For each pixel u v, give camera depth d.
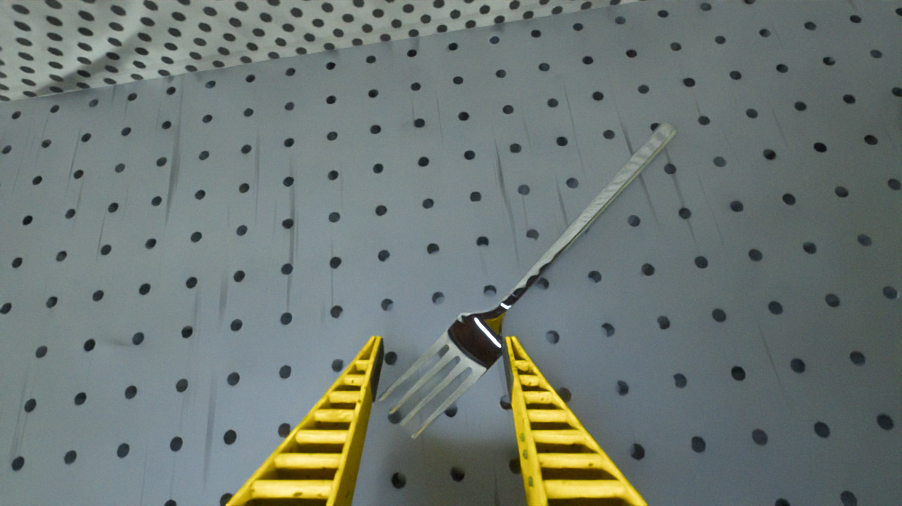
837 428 0.171
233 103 0.251
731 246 0.199
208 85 0.260
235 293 0.211
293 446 0.131
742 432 0.173
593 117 0.228
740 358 0.183
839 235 0.197
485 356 0.189
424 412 0.186
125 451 0.195
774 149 0.214
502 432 0.181
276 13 0.231
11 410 0.201
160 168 0.240
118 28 0.228
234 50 0.251
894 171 0.205
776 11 0.242
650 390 0.181
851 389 0.175
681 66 0.235
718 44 0.237
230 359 0.200
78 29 0.226
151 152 0.244
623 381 0.184
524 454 0.129
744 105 0.223
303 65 0.257
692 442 0.184
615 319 0.192
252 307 0.208
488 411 0.184
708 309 0.190
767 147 0.214
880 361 0.178
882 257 0.192
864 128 0.213
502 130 0.230
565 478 0.127
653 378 0.183
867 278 0.189
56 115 0.259
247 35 0.242
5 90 0.258
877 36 0.231
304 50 0.257
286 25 0.239
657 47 0.240
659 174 0.214
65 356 0.208
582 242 0.206
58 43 0.232
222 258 0.218
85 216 0.234
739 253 0.198
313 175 0.230
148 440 0.191
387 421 0.186
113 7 0.216
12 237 0.233
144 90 0.260
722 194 0.208
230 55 0.254
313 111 0.245
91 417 0.197
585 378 0.185
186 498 0.182
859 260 0.192
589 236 0.206
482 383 0.188
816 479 0.166
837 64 0.227
